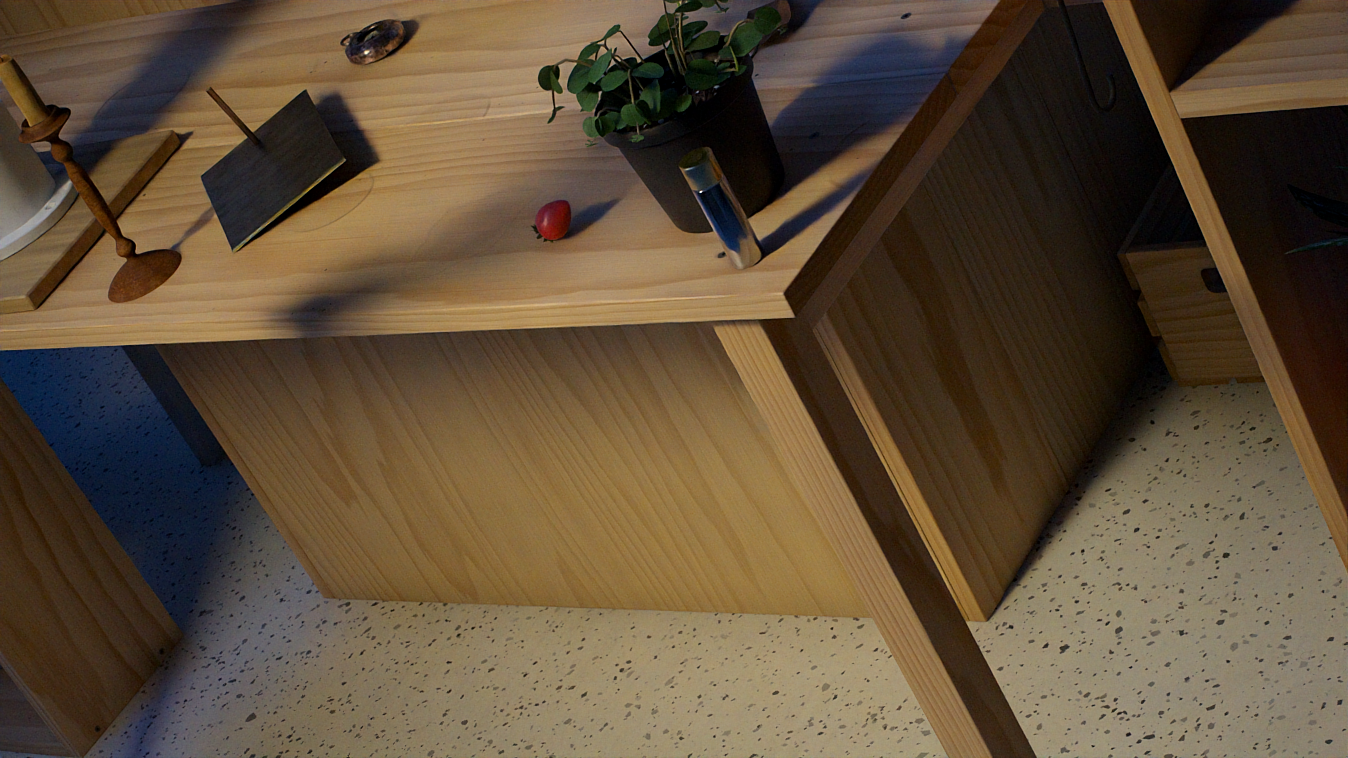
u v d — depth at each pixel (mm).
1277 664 2506
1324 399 1996
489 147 2100
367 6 2401
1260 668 2511
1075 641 2641
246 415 3057
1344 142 2015
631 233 1912
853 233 1826
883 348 2589
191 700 3190
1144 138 2914
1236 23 1871
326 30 2399
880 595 1970
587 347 2713
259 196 2182
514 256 1956
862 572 1962
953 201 2667
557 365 2752
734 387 2653
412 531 3059
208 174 2267
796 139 1915
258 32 2459
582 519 2903
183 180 2288
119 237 2158
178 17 2567
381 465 3003
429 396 2882
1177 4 1847
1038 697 2604
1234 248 1904
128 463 3676
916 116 1875
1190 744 2476
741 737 2738
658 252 1877
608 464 2821
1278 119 1945
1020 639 2676
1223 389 2836
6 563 3113
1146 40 1820
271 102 2332
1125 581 2676
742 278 1807
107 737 3204
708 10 2121
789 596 2830
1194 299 2780
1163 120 1858
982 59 1930
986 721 2030
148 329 2122
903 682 2700
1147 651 2590
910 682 2021
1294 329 1964
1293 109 1960
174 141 2337
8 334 2215
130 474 3651
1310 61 1799
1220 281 2926
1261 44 1838
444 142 2138
